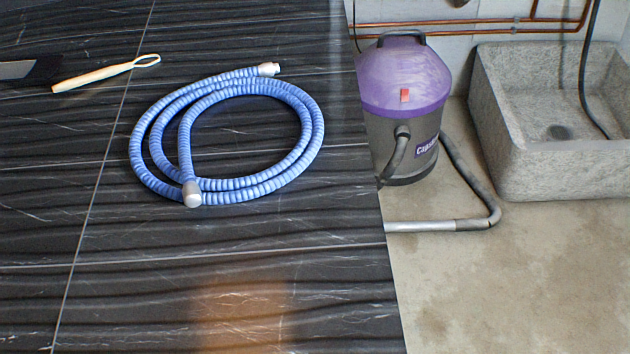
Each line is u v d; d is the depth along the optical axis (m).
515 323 1.389
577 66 1.885
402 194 1.709
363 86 1.452
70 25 0.864
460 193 1.702
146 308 0.499
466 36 1.834
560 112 1.882
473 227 1.572
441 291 1.463
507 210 1.647
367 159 0.621
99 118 0.693
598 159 1.504
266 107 0.694
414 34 1.407
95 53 0.799
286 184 0.599
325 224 0.557
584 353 1.317
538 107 1.905
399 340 0.467
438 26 1.802
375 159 1.606
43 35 0.849
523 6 1.737
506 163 1.576
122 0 0.910
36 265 0.536
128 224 0.569
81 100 0.721
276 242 0.544
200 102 0.684
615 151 1.476
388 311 0.486
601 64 1.875
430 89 1.426
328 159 0.624
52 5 0.921
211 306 0.497
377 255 0.528
